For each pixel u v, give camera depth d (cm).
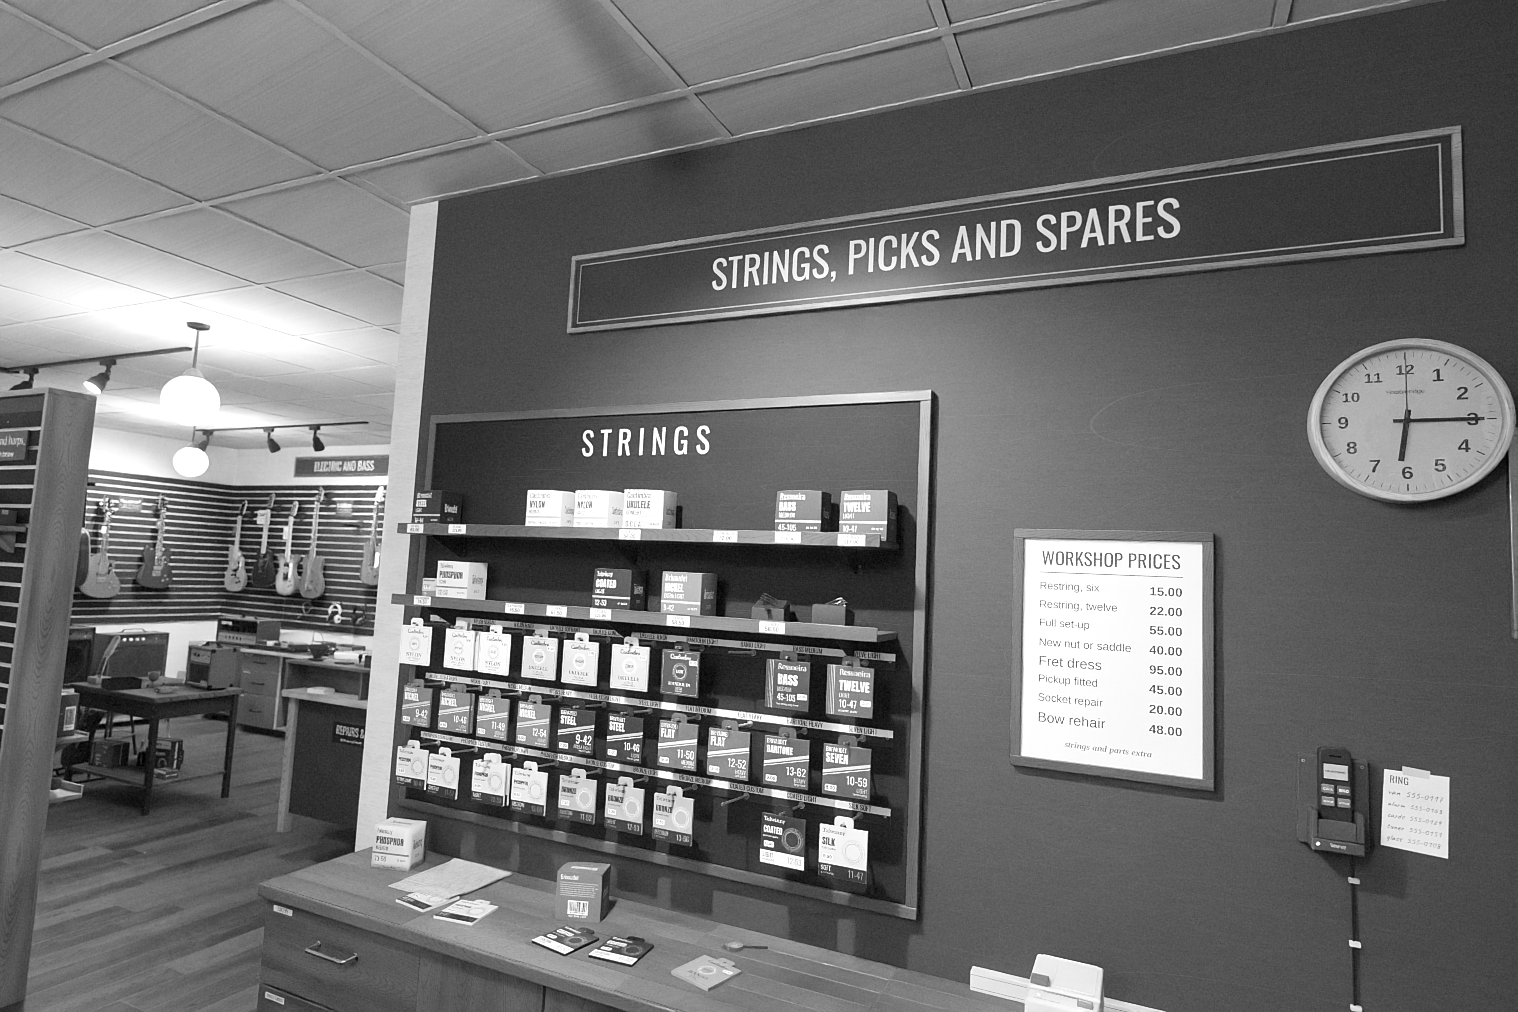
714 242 221.1
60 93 216.1
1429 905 146.4
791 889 192.6
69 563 330.7
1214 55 175.2
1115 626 171.2
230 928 386.4
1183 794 163.9
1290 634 159.2
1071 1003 144.8
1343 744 153.9
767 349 212.8
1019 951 173.6
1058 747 173.4
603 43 185.0
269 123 226.0
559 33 182.2
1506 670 145.3
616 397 231.1
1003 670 180.6
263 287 364.9
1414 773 149.1
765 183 218.0
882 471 194.4
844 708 180.9
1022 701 177.3
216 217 291.6
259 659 808.2
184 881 438.4
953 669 185.1
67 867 449.9
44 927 378.5
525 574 235.6
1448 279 154.4
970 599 185.0
